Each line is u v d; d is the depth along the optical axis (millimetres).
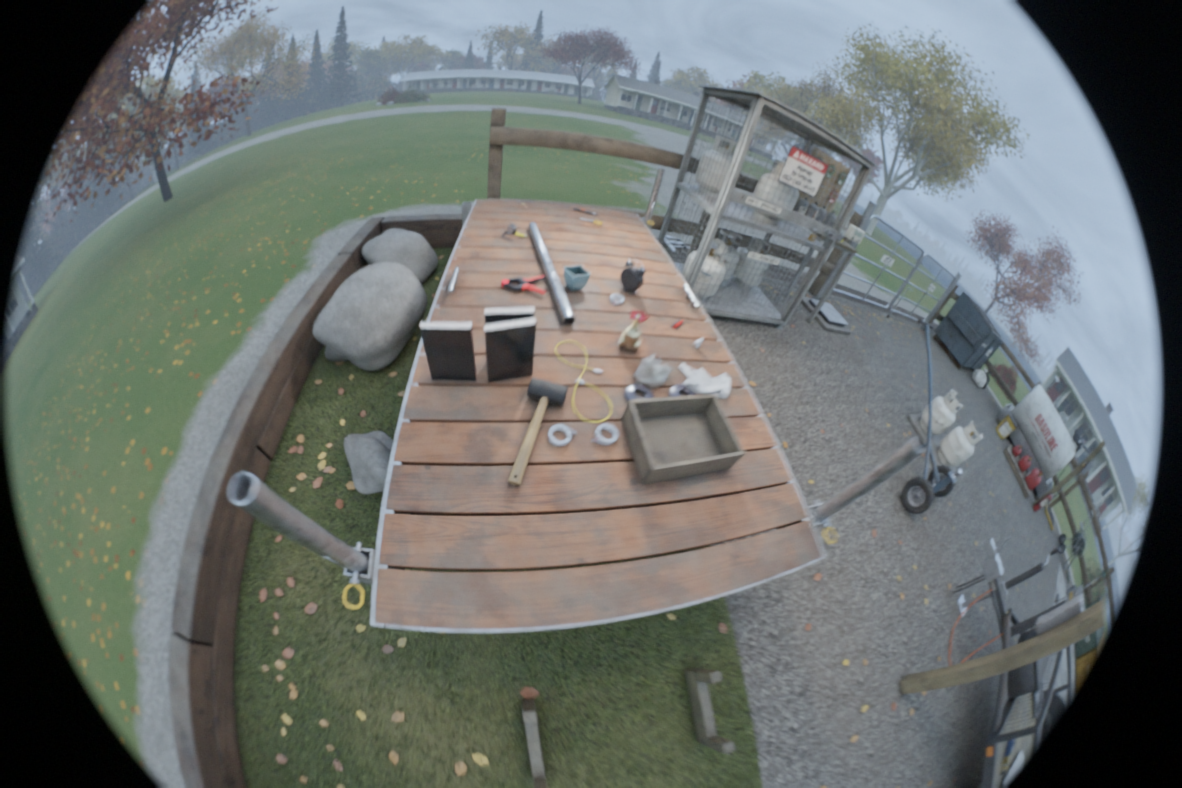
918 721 537
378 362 1510
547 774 608
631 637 995
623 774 626
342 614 835
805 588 1160
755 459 955
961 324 3379
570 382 1042
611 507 793
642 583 670
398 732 608
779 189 1621
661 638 1000
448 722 684
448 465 803
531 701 762
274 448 1145
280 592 792
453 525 690
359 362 1450
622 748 700
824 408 2015
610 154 2084
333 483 1153
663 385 1104
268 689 518
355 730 558
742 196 1654
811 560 739
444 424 862
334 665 699
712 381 1144
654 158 2128
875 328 3341
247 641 603
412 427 835
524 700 776
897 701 677
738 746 688
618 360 1147
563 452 871
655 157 2122
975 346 3158
